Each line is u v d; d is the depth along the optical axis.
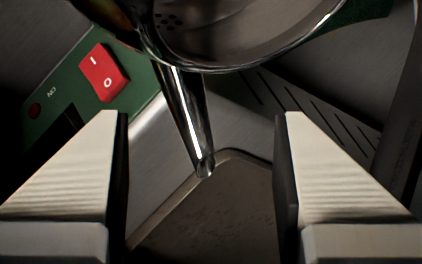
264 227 0.638
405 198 0.283
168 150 0.545
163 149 0.543
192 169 0.566
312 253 0.172
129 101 0.529
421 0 0.323
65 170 0.197
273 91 0.623
